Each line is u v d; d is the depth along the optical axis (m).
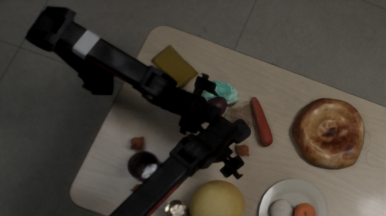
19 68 2.231
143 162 1.514
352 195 1.611
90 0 2.363
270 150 1.599
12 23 2.273
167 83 1.283
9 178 2.116
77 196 1.465
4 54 2.234
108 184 1.487
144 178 1.421
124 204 1.074
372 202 1.617
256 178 1.569
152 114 1.560
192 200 1.417
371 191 1.625
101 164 1.498
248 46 2.447
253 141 1.596
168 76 1.287
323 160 1.578
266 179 1.574
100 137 1.516
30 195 2.114
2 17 2.272
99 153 1.504
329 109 1.630
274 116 1.628
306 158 1.585
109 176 1.493
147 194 1.093
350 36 2.560
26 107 2.196
